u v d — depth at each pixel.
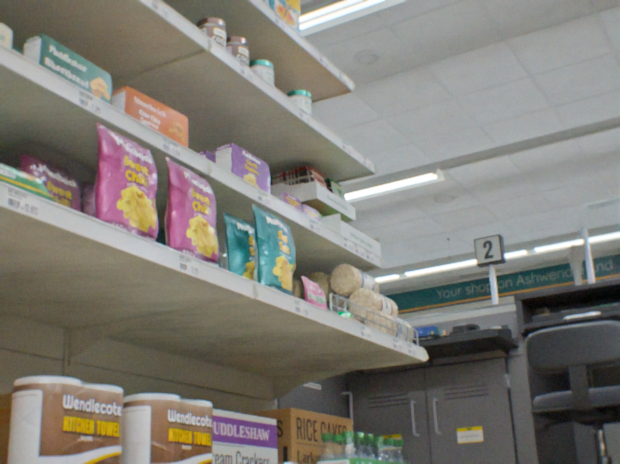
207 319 2.186
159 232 2.327
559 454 3.451
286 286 2.199
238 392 2.856
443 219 9.313
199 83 2.439
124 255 1.665
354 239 2.848
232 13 2.737
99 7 2.072
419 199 8.721
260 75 2.617
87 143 1.967
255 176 2.422
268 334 2.380
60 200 1.888
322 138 2.814
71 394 1.483
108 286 1.865
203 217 1.940
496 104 6.802
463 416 3.330
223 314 2.143
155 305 2.034
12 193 1.401
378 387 3.541
